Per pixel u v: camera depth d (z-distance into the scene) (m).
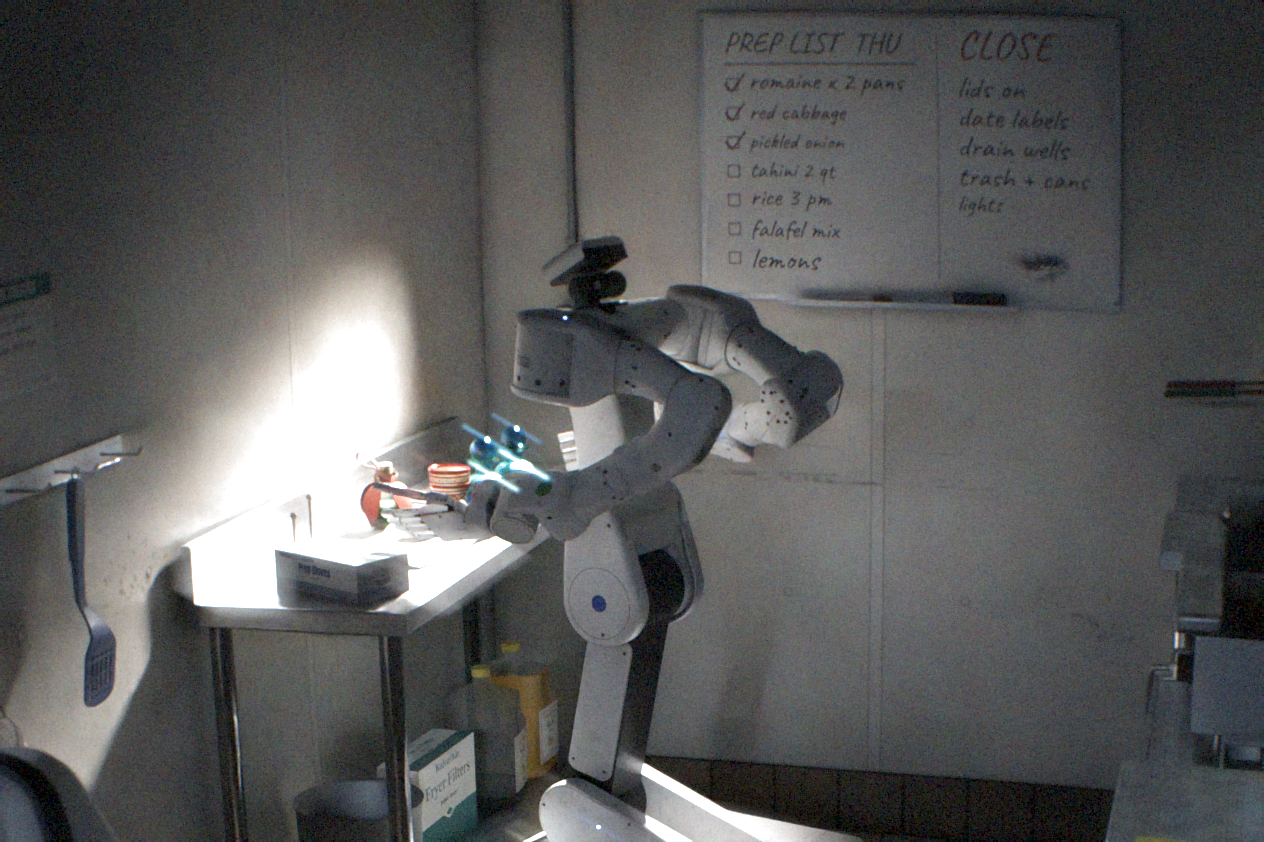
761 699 4.990
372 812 3.991
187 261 3.460
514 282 4.817
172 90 3.336
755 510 4.841
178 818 3.620
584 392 3.378
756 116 4.522
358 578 3.500
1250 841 2.399
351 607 3.492
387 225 4.266
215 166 3.516
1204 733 3.228
